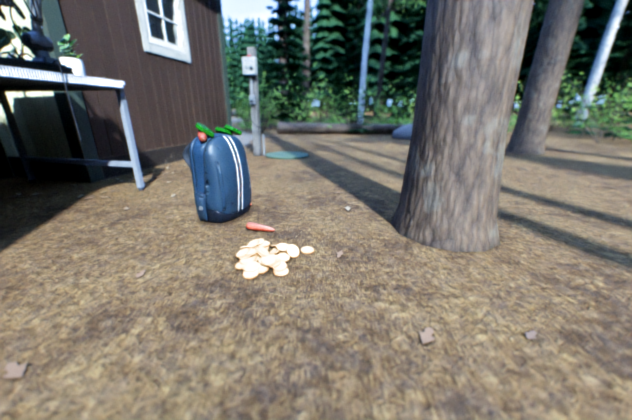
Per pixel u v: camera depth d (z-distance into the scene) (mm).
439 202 1230
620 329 785
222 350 709
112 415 557
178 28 3220
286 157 3546
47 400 585
